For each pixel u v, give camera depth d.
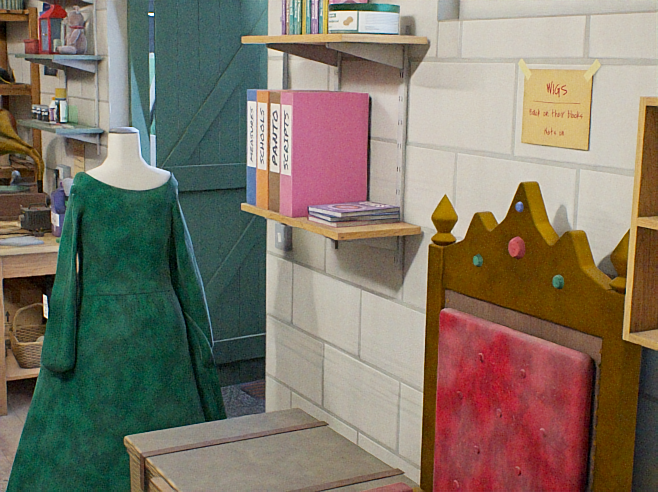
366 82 2.985
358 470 2.851
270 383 3.708
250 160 3.101
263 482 2.759
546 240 2.160
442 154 2.683
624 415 2.027
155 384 3.326
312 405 3.431
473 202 2.581
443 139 2.674
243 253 5.589
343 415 3.249
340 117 2.907
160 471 2.825
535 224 2.185
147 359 3.306
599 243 2.206
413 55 2.766
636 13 2.070
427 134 2.735
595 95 2.185
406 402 2.922
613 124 2.146
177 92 5.237
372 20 2.622
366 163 2.975
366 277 3.065
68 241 3.223
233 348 5.646
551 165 2.323
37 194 5.962
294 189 2.872
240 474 2.809
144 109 5.164
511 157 2.443
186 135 5.279
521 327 2.262
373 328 3.051
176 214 3.364
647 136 1.813
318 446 3.023
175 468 2.843
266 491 2.701
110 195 3.201
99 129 5.176
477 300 2.385
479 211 2.562
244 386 5.751
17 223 5.720
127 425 3.278
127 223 3.231
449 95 2.638
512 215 2.243
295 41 2.767
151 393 3.318
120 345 3.255
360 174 2.971
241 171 5.499
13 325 5.963
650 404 2.114
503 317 2.311
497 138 2.482
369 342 3.076
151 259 3.306
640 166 1.819
